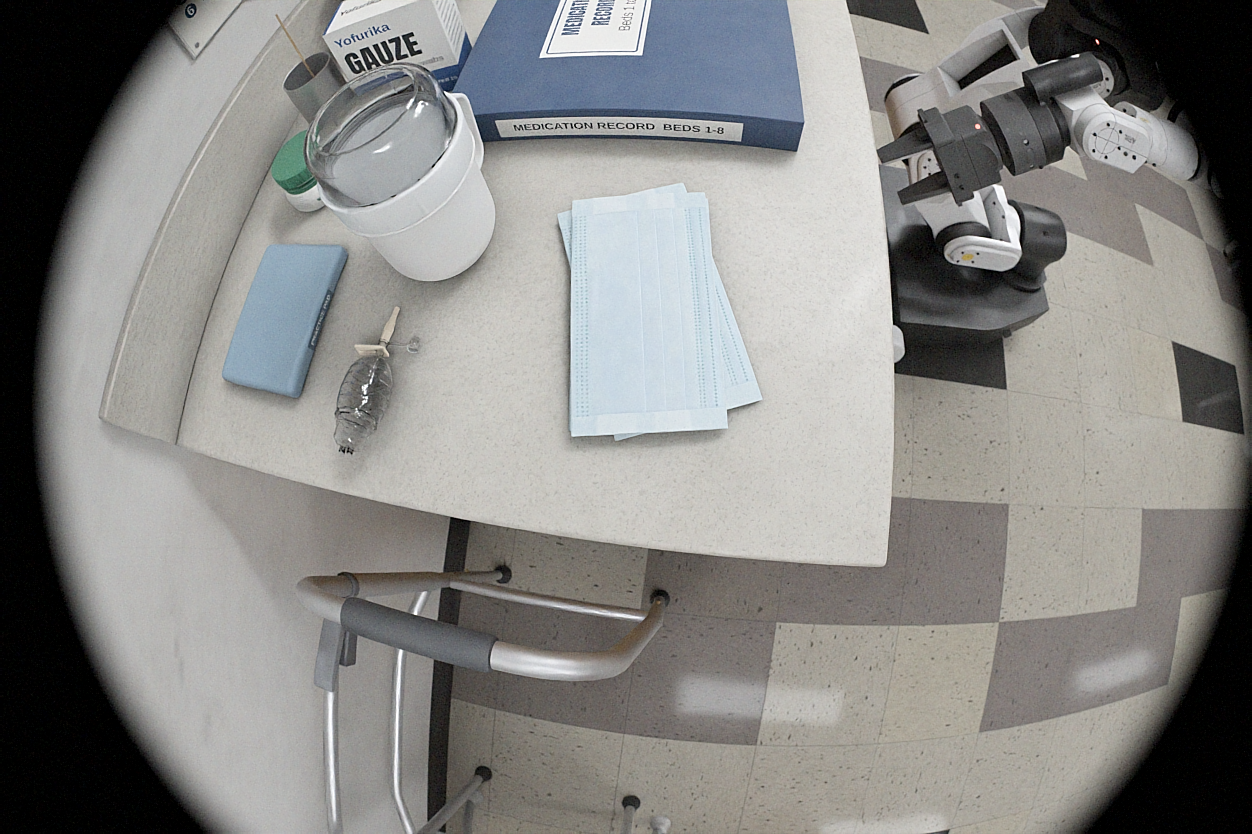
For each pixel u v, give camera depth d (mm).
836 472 344
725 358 360
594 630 1166
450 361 376
